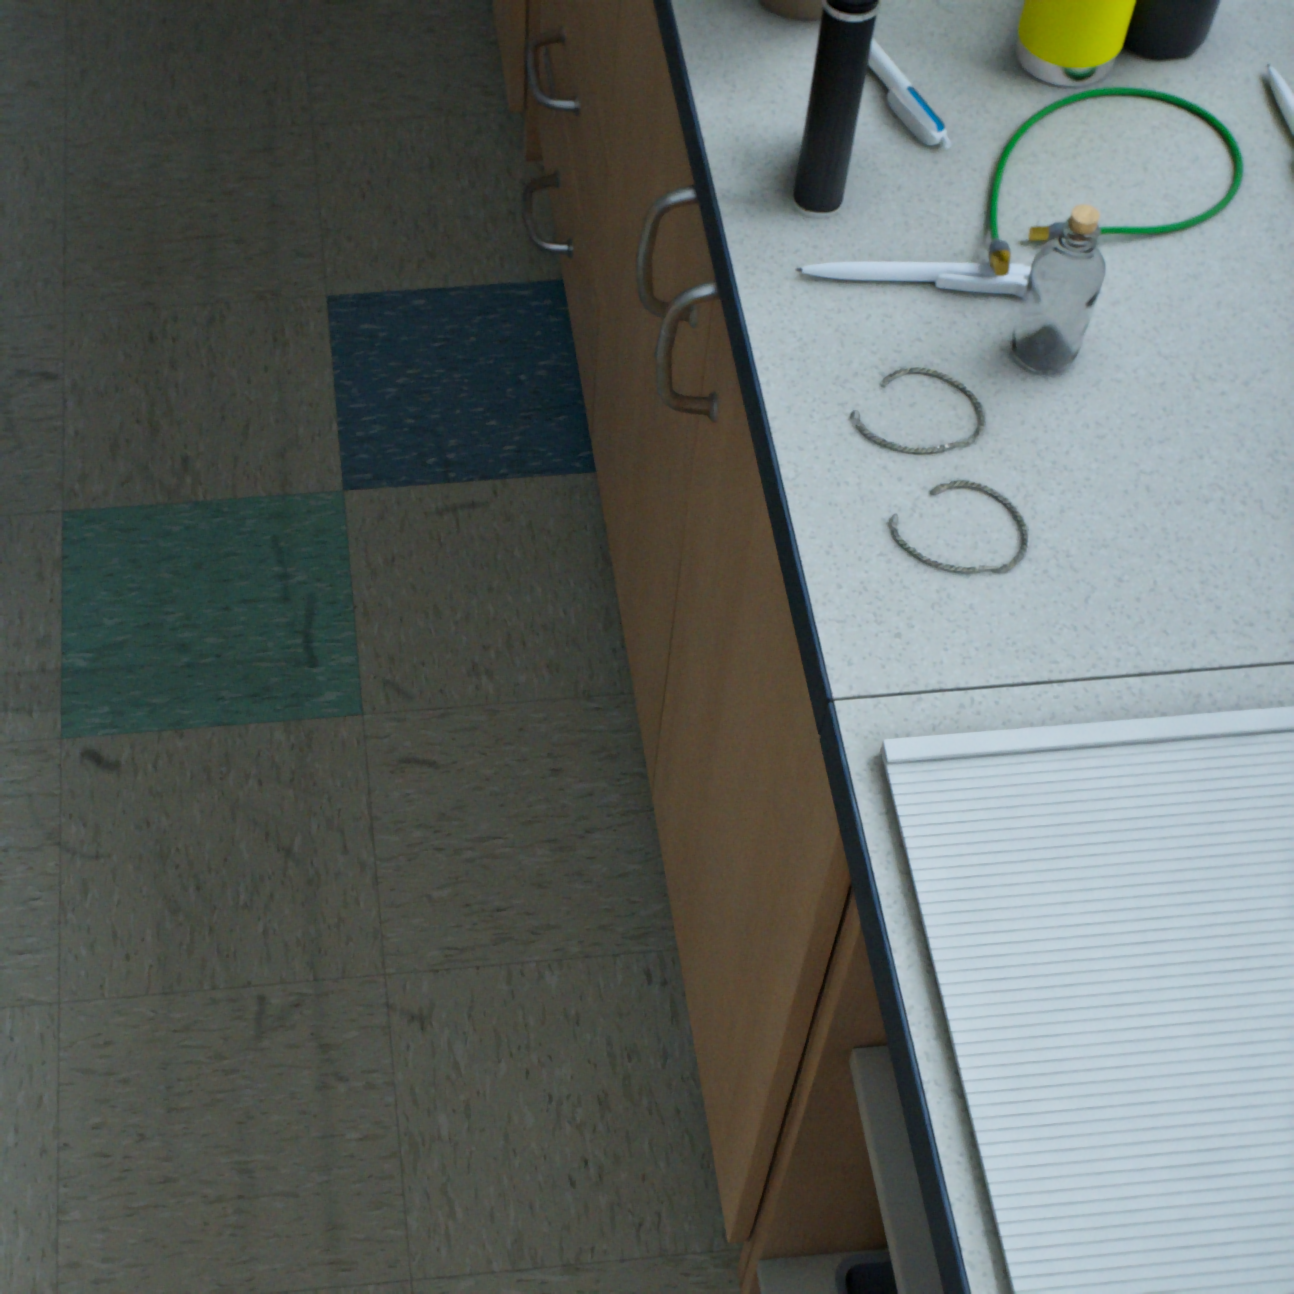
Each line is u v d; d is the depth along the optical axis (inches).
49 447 91.75
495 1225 72.73
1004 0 54.46
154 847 80.86
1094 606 43.89
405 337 95.34
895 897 40.14
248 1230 72.61
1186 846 40.45
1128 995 38.72
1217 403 46.96
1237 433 46.48
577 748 83.36
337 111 103.52
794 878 52.36
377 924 79.07
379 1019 76.95
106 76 104.88
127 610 86.98
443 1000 77.38
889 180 50.82
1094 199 50.48
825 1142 59.77
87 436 92.10
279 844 80.94
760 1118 60.14
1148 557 44.60
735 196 50.50
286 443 91.91
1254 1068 37.97
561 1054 76.22
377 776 82.63
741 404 54.02
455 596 87.42
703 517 61.13
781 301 48.62
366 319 95.94
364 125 102.98
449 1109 75.05
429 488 90.56
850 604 43.91
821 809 48.58
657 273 65.75
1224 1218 36.41
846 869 48.67
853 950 50.22
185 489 90.49
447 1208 73.06
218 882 80.03
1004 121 51.96
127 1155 74.08
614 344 76.97
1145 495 45.52
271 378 93.97
